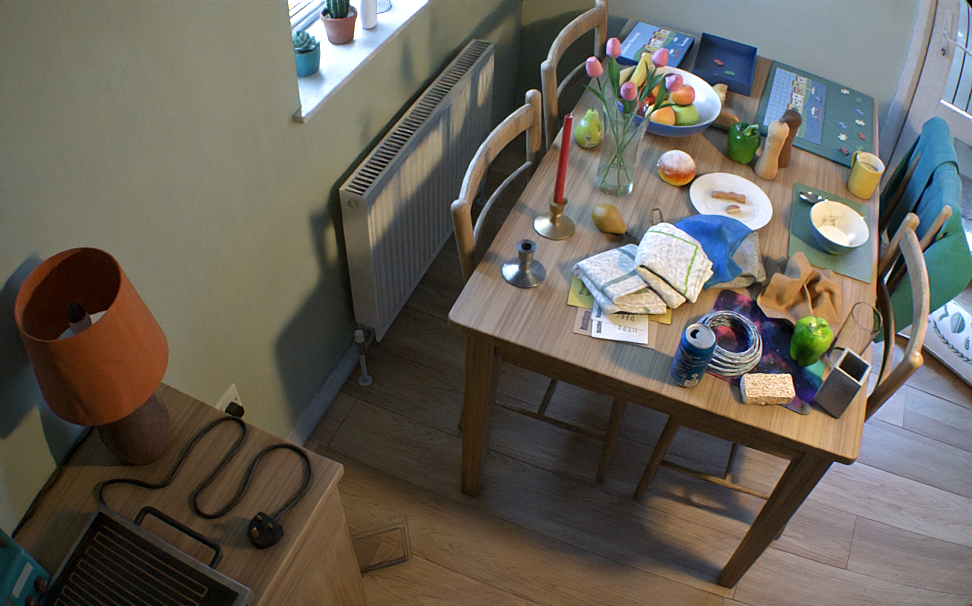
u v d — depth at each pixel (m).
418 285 2.602
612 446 2.005
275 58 1.457
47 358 0.912
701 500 2.105
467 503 2.088
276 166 1.608
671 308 1.563
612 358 1.479
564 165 1.573
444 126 2.166
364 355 2.405
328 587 1.367
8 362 1.014
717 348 1.451
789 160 1.886
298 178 1.714
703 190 1.796
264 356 1.834
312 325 2.035
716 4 2.464
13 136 0.891
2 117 0.854
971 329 2.437
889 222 2.164
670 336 1.518
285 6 1.418
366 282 2.066
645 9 2.595
